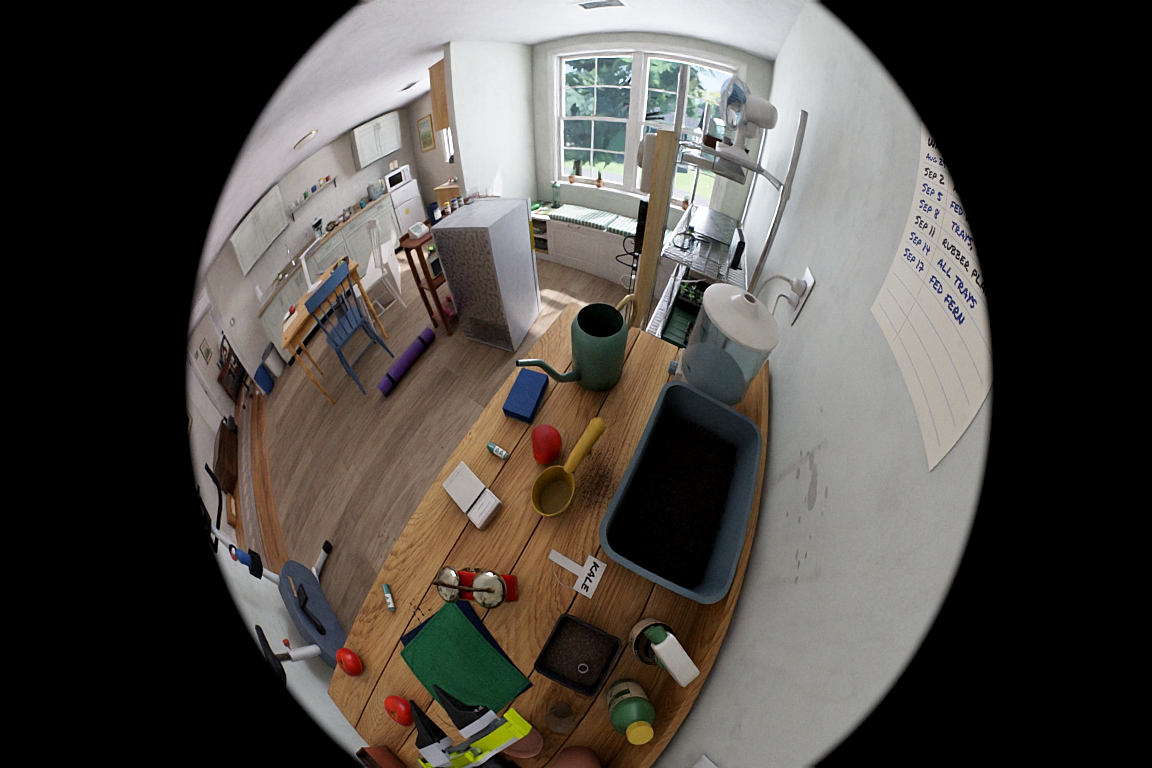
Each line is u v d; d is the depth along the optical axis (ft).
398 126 6.234
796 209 1.559
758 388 1.581
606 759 0.465
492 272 4.236
